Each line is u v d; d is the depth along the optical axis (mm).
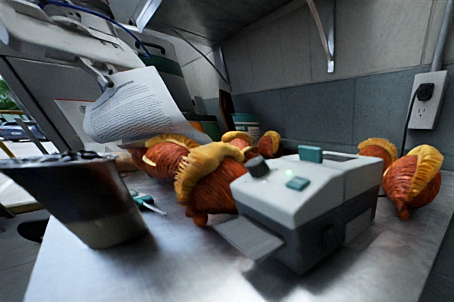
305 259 199
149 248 251
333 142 684
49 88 919
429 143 487
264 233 203
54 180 197
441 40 377
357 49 506
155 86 407
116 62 404
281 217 174
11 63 831
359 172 232
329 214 208
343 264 232
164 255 239
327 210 203
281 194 184
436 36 397
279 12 609
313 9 461
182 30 756
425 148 313
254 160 216
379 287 201
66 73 942
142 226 279
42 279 199
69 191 207
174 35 809
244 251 175
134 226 267
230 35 802
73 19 372
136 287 192
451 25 377
